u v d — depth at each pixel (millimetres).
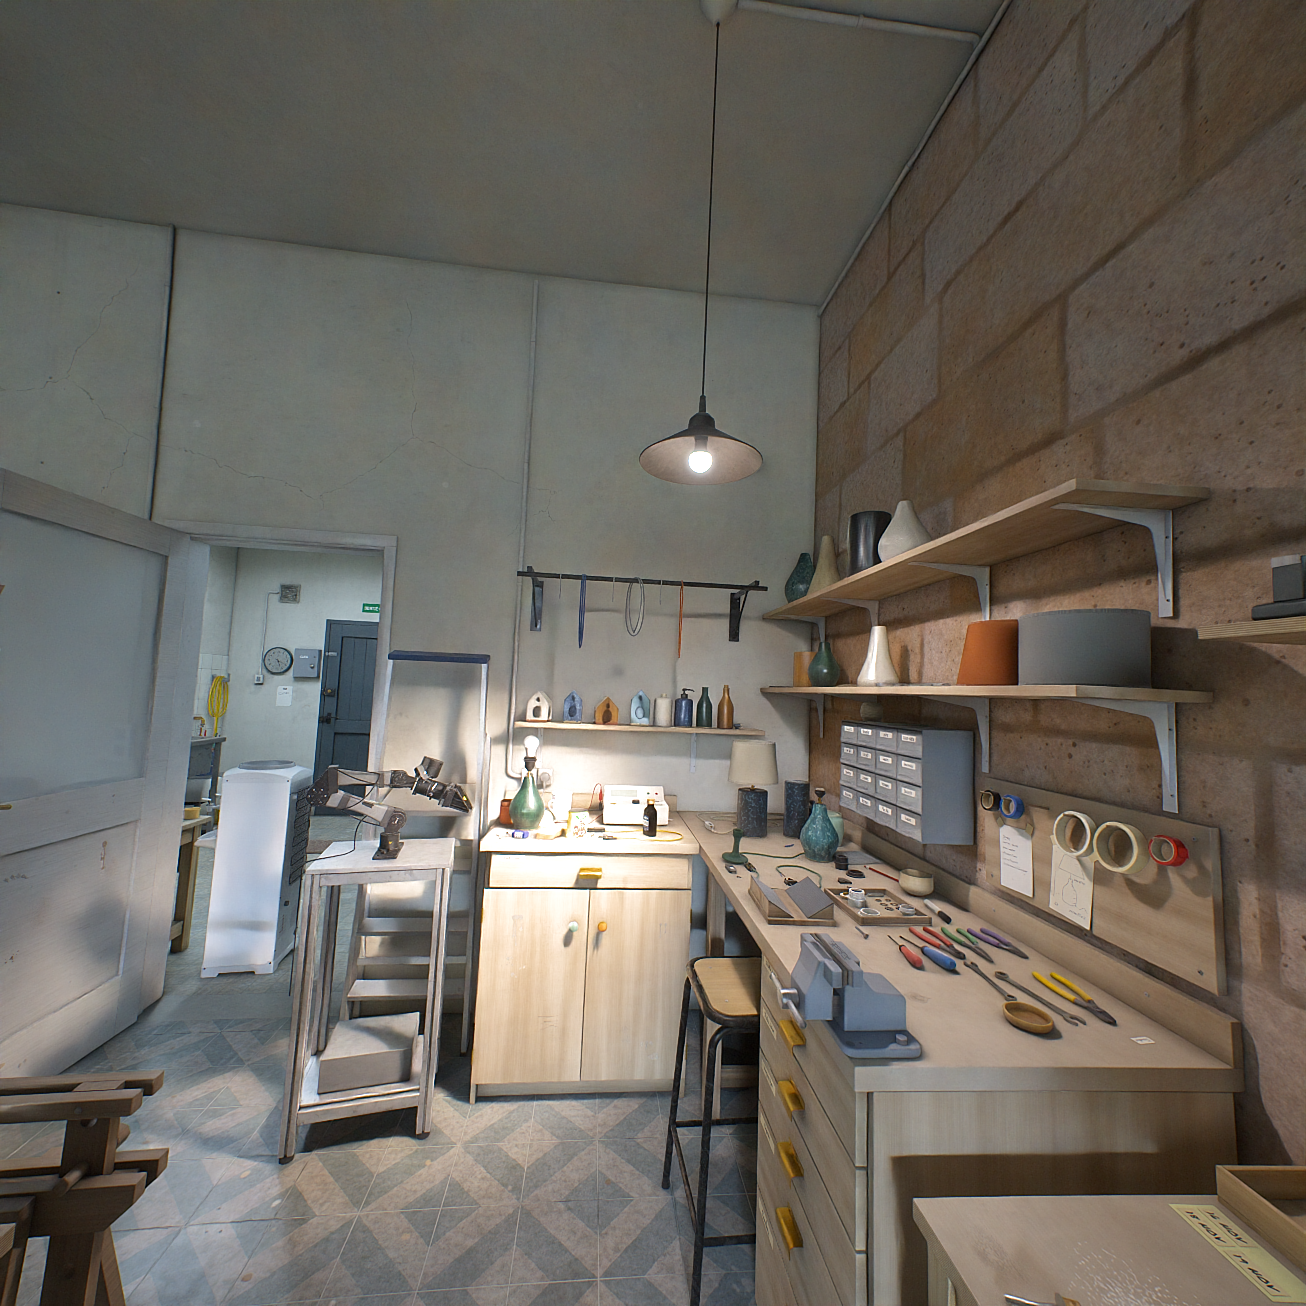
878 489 2252
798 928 1404
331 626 6272
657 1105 2065
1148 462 1159
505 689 2694
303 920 1815
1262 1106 932
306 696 6201
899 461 2107
